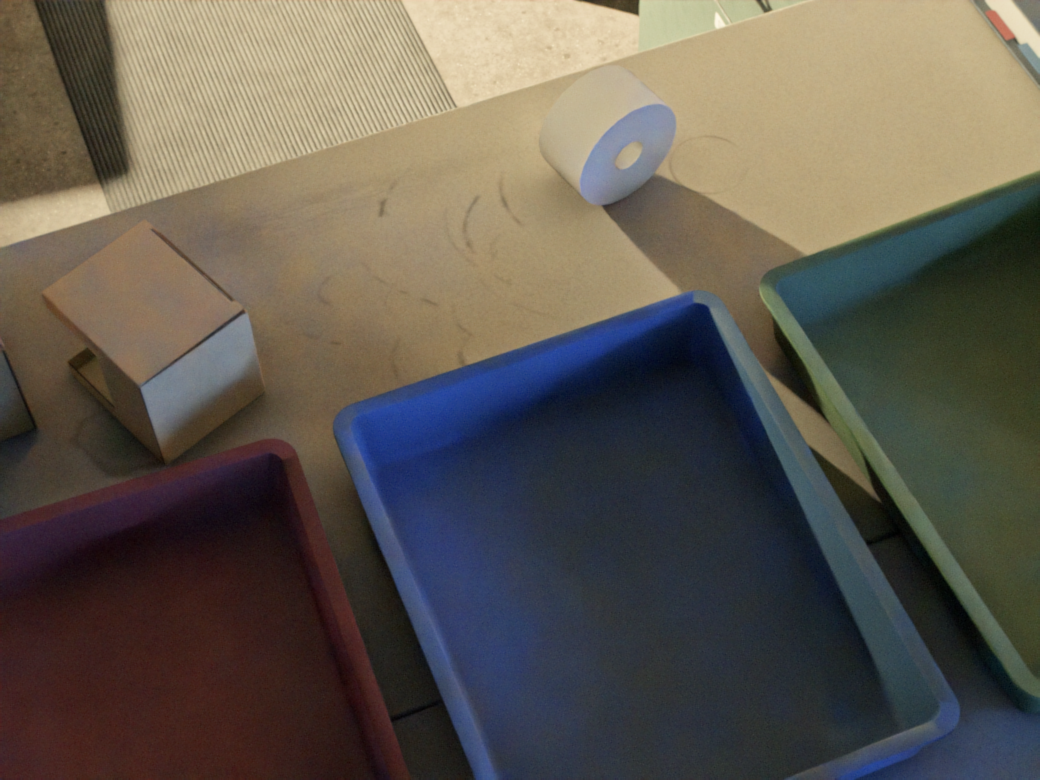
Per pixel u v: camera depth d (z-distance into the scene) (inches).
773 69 61.35
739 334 52.27
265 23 117.22
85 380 54.00
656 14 88.68
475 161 59.32
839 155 59.14
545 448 52.87
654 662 48.97
